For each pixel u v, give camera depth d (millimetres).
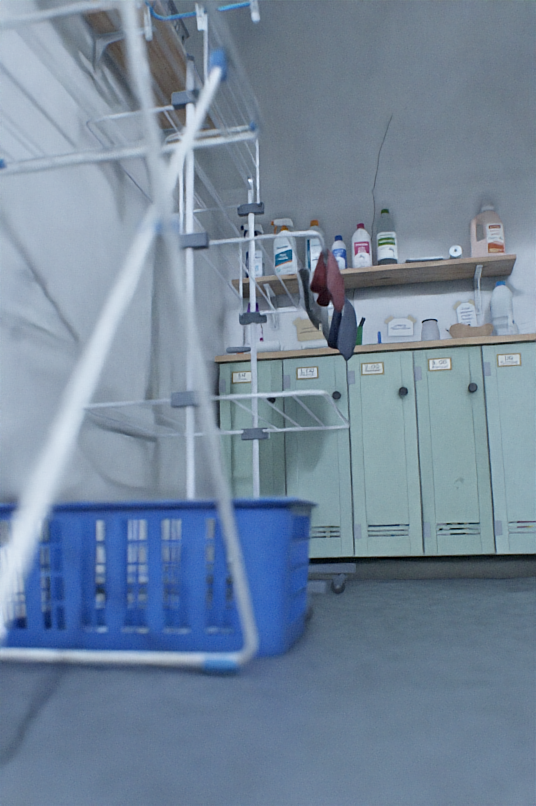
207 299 2990
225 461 2785
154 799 537
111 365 1998
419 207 3002
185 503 1147
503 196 2927
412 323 3074
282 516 1151
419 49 2595
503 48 2565
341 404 2724
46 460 509
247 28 2588
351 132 2873
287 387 2778
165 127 2473
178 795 544
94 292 1914
